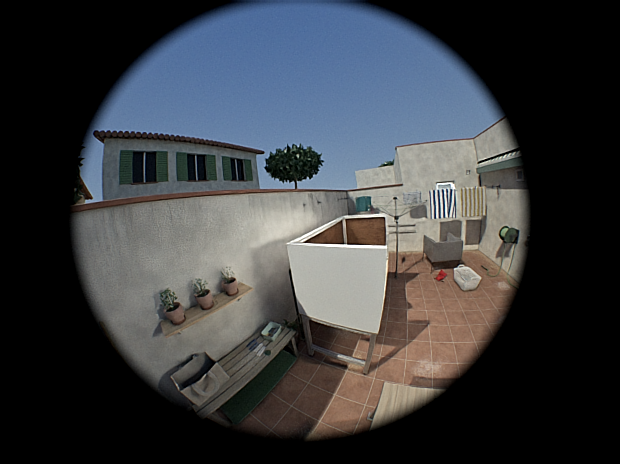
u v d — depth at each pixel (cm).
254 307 138.6
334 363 113.3
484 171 178.8
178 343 69.1
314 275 103.5
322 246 96.0
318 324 180.9
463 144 225.2
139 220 64.9
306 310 114.7
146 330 53.8
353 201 432.8
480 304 105.2
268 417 56.3
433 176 292.5
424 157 296.5
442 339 94.0
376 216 200.3
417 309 157.6
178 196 86.7
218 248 114.7
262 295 150.0
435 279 206.9
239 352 101.5
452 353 71.2
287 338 120.4
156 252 72.9
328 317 102.7
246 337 122.8
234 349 107.9
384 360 101.0
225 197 123.2
